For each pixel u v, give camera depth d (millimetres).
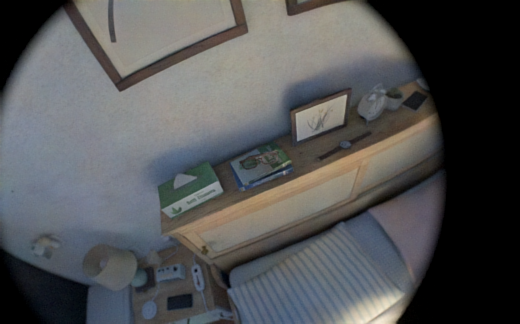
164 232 699
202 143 733
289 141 765
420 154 855
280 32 523
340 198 890
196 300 977
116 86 506
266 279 864
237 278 1010
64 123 555
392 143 678
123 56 470
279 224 916
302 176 654
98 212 858
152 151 706
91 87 509
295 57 584
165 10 422
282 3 469
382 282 706
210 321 1263
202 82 578
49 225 840
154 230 1057
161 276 1038
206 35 482
